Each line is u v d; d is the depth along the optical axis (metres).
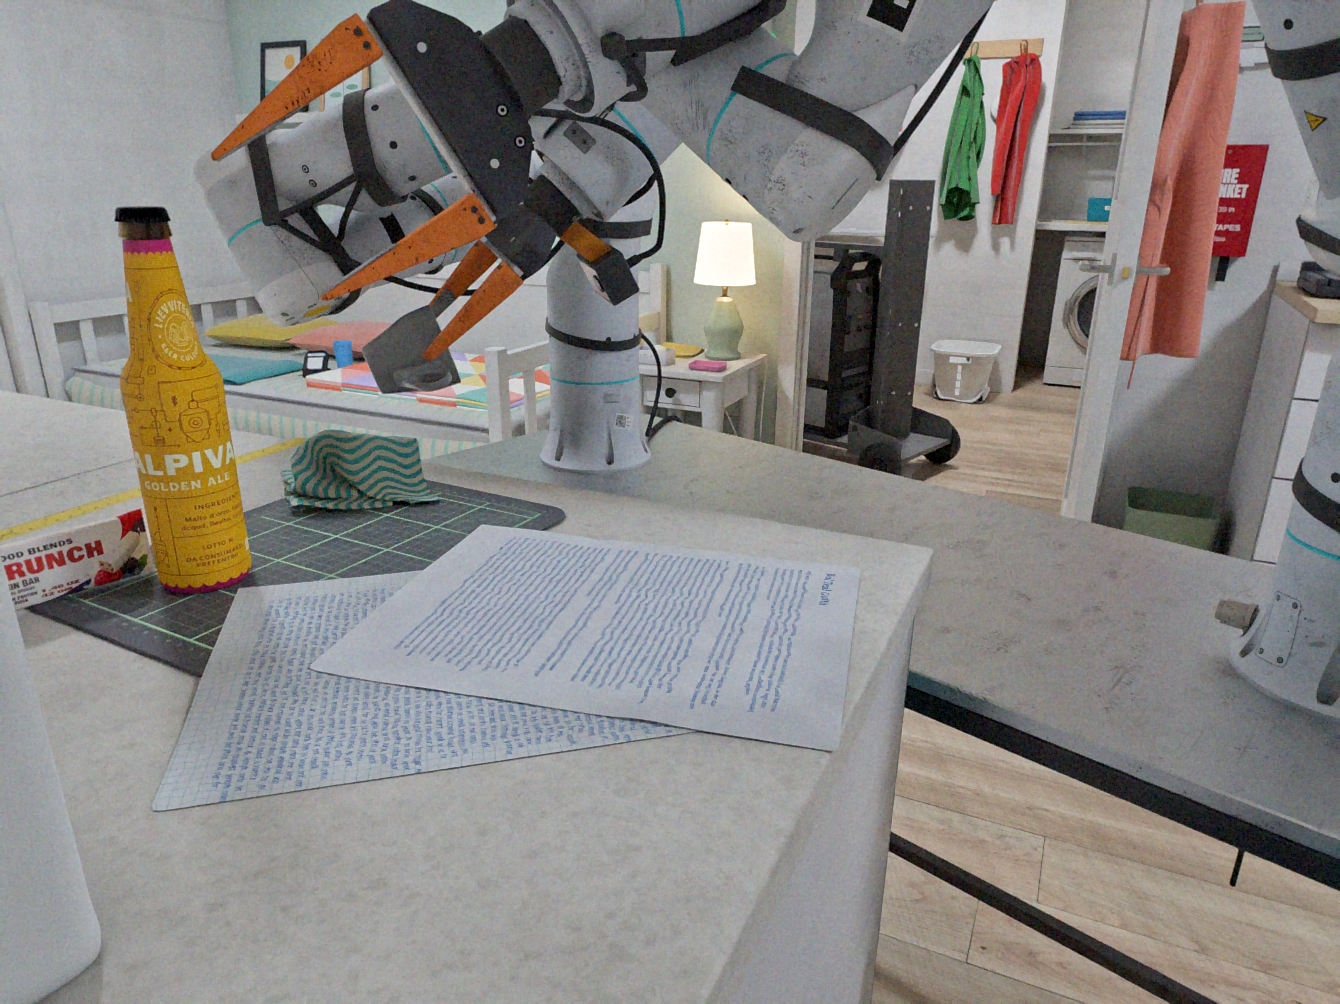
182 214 3.623
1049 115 4.657
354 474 0.722
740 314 3.115
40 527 0.670
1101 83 5.331
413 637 0.513
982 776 1.849
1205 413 2.605
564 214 0.861
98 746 0.417
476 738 0.424
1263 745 0.652
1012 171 4.768
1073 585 0.906
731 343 2.956
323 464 0.731
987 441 4.208
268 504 0.714
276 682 0.466
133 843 0.357
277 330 3.459
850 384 3.716
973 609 0.854
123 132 3.360
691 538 0.662
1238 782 0.612
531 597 0.563
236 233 0.927
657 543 0.653
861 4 0.595
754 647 0.508
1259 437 2.287
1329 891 1.558
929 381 5.317
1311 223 0.721
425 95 0.548
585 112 0.611
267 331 3.457
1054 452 4.048
